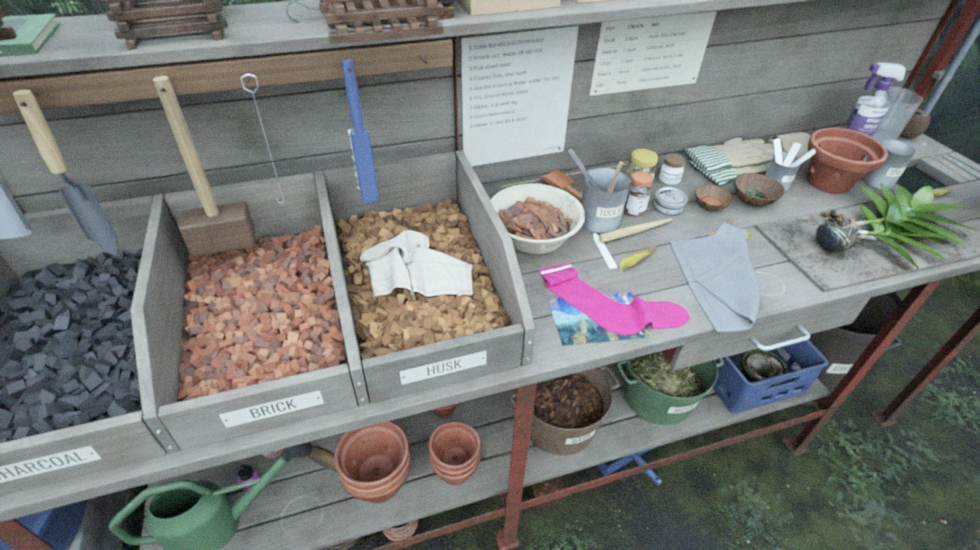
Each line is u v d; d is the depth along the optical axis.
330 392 0.894
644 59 1.333
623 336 1.068
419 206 1.226
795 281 1.193
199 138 1.140
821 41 1.468
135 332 0.832
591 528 1.647
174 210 1.070
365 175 1.038
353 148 1.005
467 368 0.965
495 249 1.031
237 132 1.155
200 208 1.032
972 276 2.497
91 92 0.868
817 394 1.691
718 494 1.732
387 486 1.304
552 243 1.193
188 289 1.059
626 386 1.620
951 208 1.330
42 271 1.018
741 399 1.581
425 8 0.759
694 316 1.112
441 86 1.225
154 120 1.091
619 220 1.300
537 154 1.423
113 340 0.929
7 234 0.939
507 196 1.302
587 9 1.036
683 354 1.139
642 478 1.765
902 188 1.421
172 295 0.987
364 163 1.025
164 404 0.848
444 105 1.257
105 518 1.376
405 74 1.182
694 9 1.091
